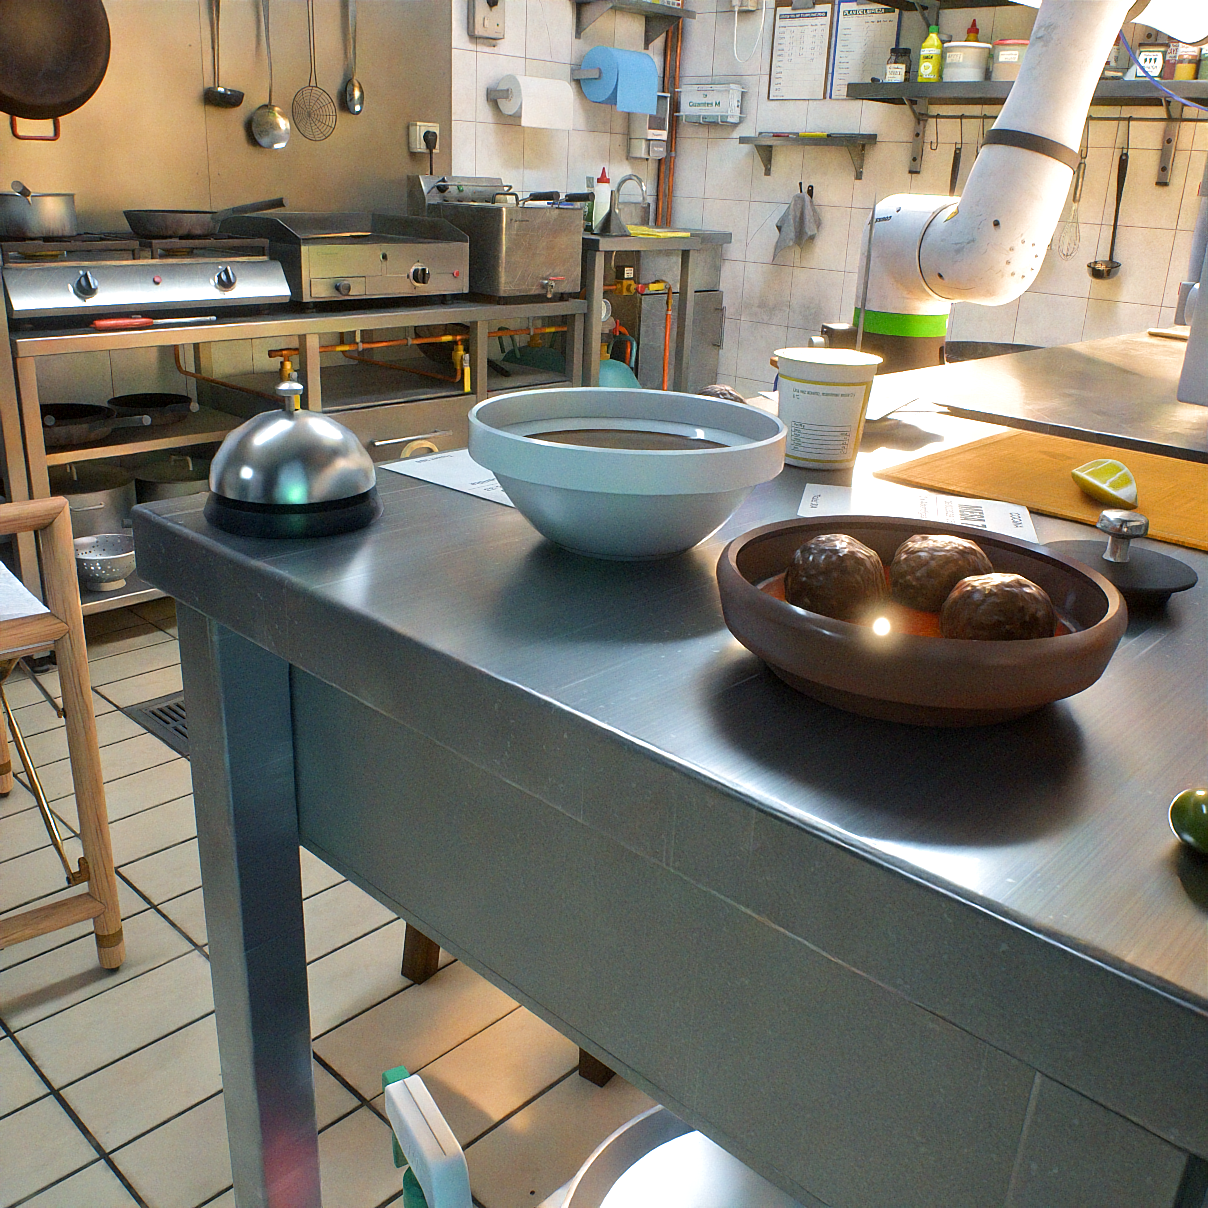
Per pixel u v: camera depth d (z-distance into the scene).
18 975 1.488
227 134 2.987
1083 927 0.270
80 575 2.447
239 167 3.036
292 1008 0.641
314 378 2.663
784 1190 0.415
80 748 1.379
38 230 2.334
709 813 0.335
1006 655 0.336
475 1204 1.192
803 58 3.693
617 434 0.581
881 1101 0.373
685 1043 0.434
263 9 2.931
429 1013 1.462
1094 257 3.220
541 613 0.448
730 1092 0.423
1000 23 3.248
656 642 0.426
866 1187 0.386
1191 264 0.953
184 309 2.673
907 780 0.334
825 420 0.679
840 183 3.713
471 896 0.512
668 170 4.174
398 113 3.343
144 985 1.484
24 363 2.184
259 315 2.620
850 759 0.345
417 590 0.467
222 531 0.529
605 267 3.836
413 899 0.547
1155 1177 0.267
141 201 2.873
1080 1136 0.279
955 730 0.367
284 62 3.046
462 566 0.497
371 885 0.572
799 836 0.313
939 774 0.339
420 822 0.527
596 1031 0.471
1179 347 1.389
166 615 2.692
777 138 3.710
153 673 2.386
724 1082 0.424
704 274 3.986
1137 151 3.078
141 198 2.870
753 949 0.398
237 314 2.622
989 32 3.276
